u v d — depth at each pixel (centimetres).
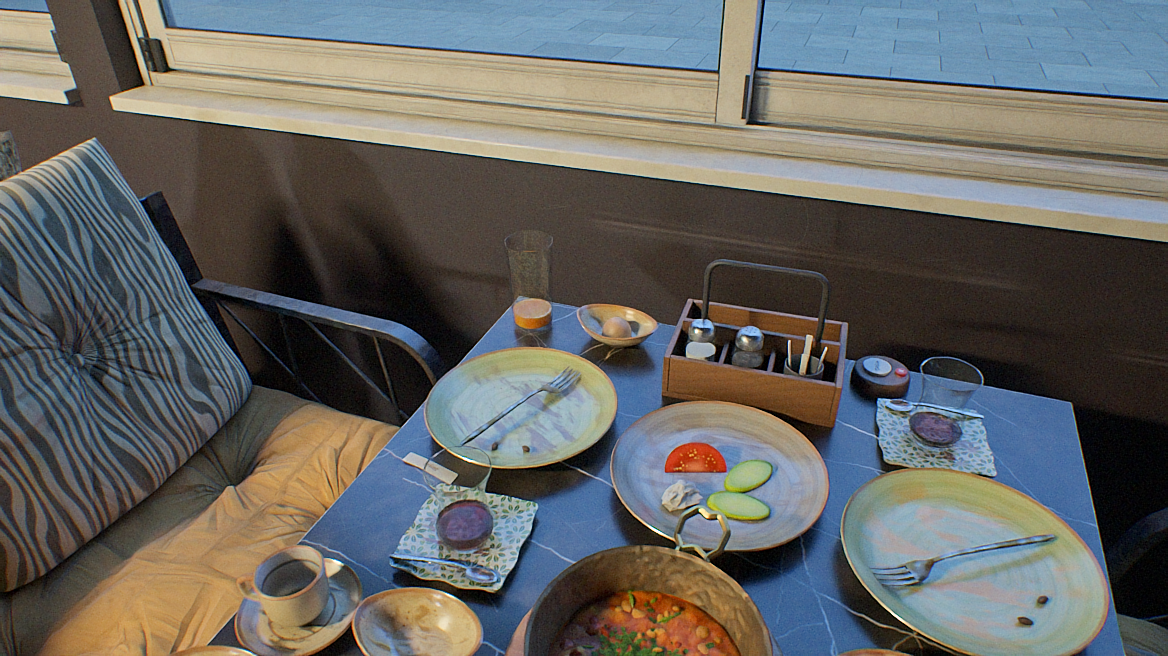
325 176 161.8
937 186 120.2
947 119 124.5
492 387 98.1
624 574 69.2
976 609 69.6
